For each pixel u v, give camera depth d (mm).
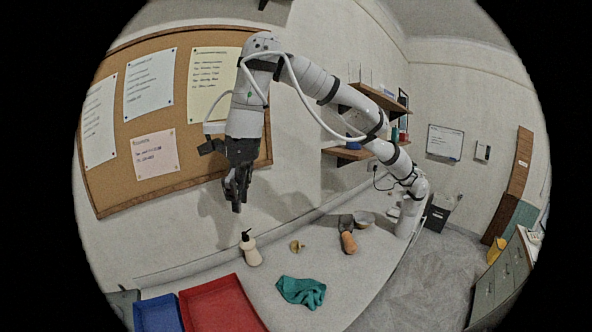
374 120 306
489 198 993
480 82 713
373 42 792
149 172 248
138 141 200
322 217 843
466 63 757
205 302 292
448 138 1432
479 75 674
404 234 604
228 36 275
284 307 348
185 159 332
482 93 761
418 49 1243
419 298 806
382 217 804
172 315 172
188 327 155
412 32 1058
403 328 579
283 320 301
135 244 210
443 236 1482
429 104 1516
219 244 481
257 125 239
